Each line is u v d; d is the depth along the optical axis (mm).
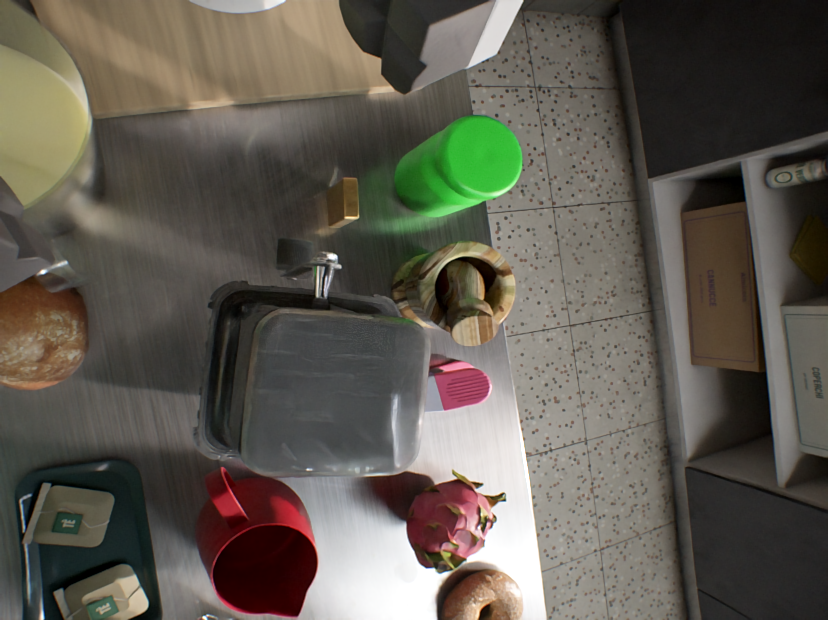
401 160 531
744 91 1323
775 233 1426
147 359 460
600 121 1742
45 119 342
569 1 1612
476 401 514
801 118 1218
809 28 1189
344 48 503
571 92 1703
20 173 337
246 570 479
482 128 450
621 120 1773
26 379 388
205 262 476
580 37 1717
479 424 570
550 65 1676
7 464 423
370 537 529
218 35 464
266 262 494
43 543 429
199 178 474
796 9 1207
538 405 1661
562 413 1692
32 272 63
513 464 585
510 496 583
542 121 1665
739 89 1334
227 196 482
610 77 1758
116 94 436
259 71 476
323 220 512
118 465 446
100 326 447
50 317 389
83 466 436
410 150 543
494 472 577
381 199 532
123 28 437
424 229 548
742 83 1324
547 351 1672
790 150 1320
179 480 469
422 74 71
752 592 1551
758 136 1312
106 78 433
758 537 1498
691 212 1665
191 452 472
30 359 381
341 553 519
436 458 553
